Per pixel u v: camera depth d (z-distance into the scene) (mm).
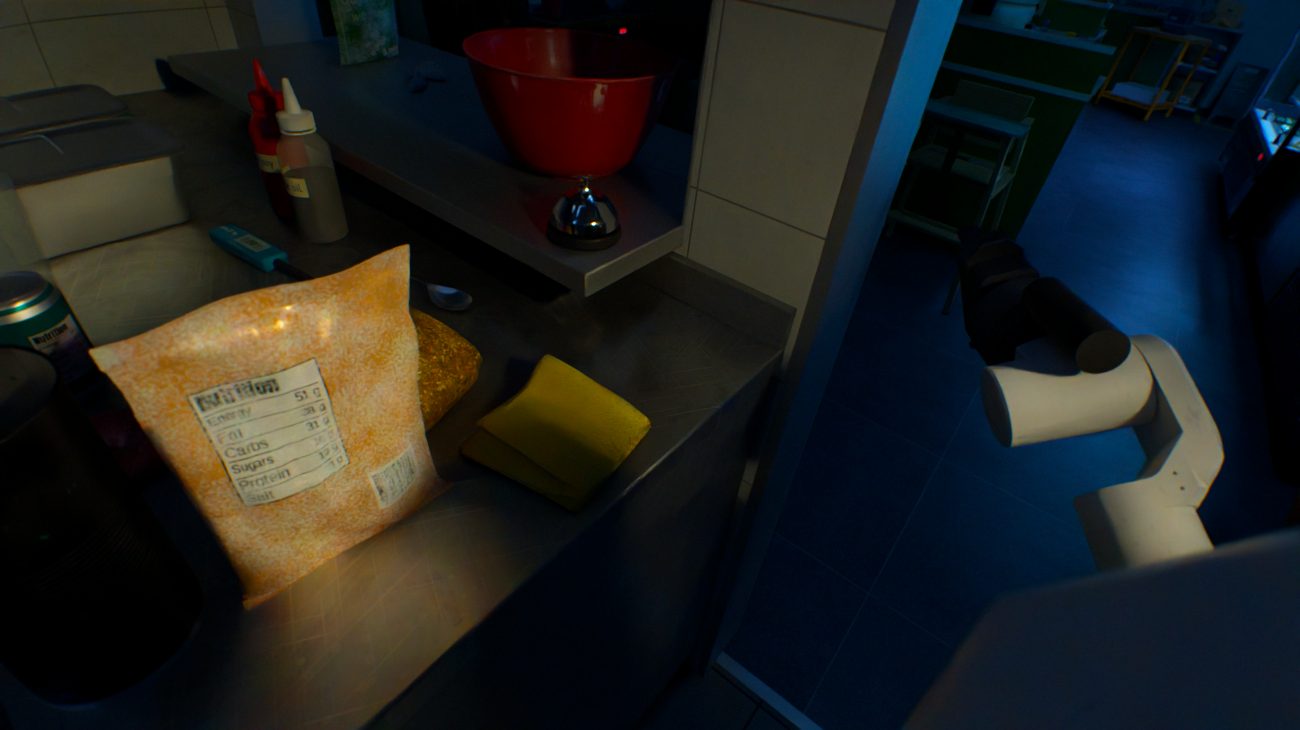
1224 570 90
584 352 673
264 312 333
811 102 583
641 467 548
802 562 1495
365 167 821
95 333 615
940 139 2794
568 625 569
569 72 908
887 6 507
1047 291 457
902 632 1372
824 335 744
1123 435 2011
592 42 893
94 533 309
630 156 812
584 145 744
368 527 458
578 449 527
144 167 734
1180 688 76
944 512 1667
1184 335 2592
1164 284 2978
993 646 99
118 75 1163
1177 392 401
